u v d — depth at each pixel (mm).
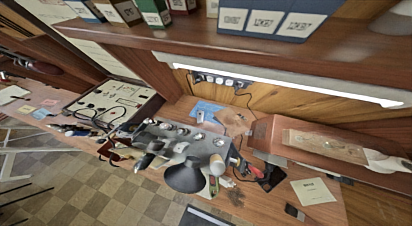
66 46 364
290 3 72
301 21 79
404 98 95
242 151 413
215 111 522
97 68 469
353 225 640
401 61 75
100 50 359
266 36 98
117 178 962
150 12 105
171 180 141
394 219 530
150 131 276
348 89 104
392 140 280
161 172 376
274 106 448
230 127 453
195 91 543
